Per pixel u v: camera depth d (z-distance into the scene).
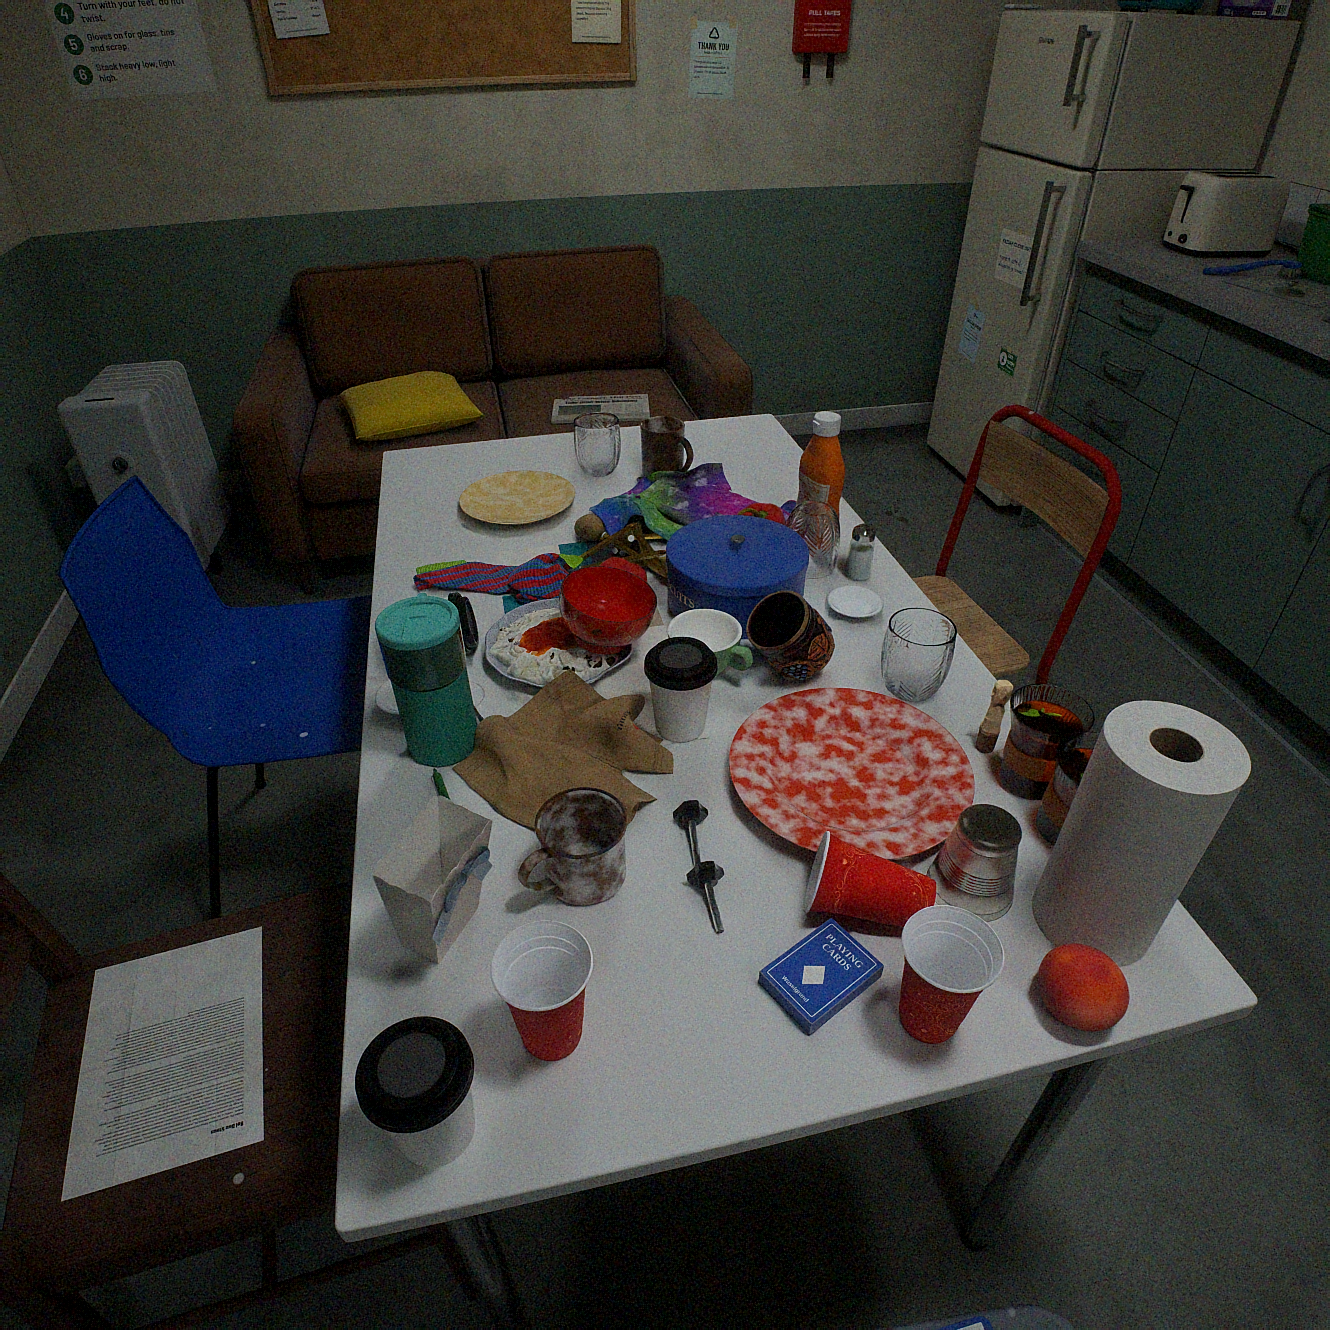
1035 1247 1.228
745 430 1.752
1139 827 0.679
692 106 2.739
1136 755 0.674
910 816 0.915
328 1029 1.029
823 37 2.662
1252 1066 1.436
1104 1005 0.698
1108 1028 0.735
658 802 0.950
